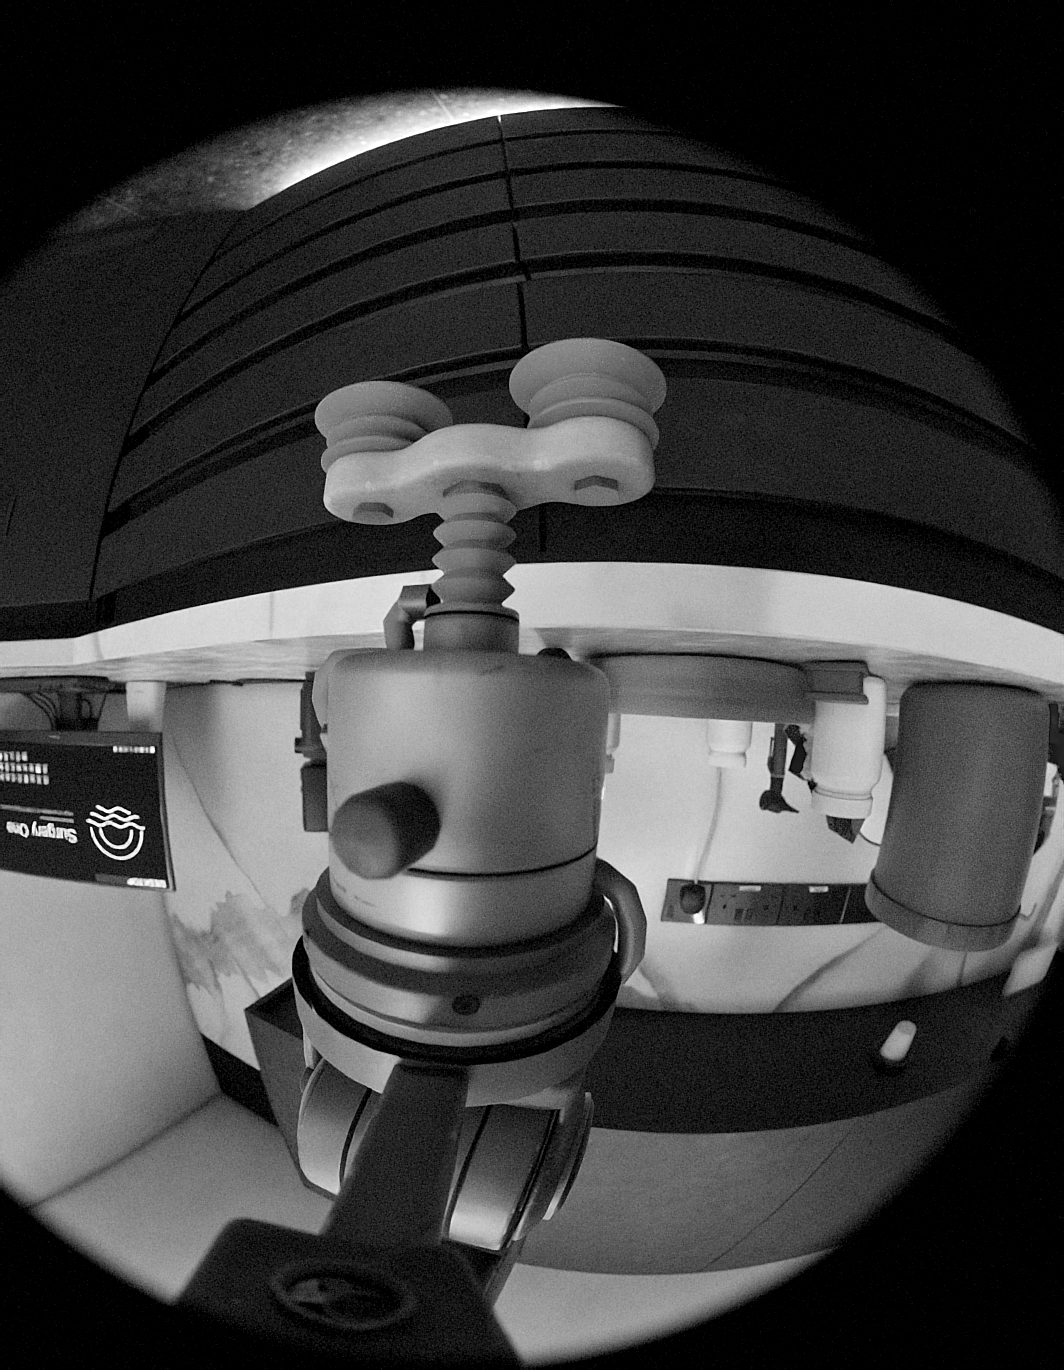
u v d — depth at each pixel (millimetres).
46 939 833
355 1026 63
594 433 63
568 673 63
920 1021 395
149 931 1213
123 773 815
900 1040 346
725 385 150
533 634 197
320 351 239
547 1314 396
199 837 1169
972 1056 209
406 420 80
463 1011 56
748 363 165
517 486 78
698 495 191
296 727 995
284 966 1074
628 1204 399
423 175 196
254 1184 900
